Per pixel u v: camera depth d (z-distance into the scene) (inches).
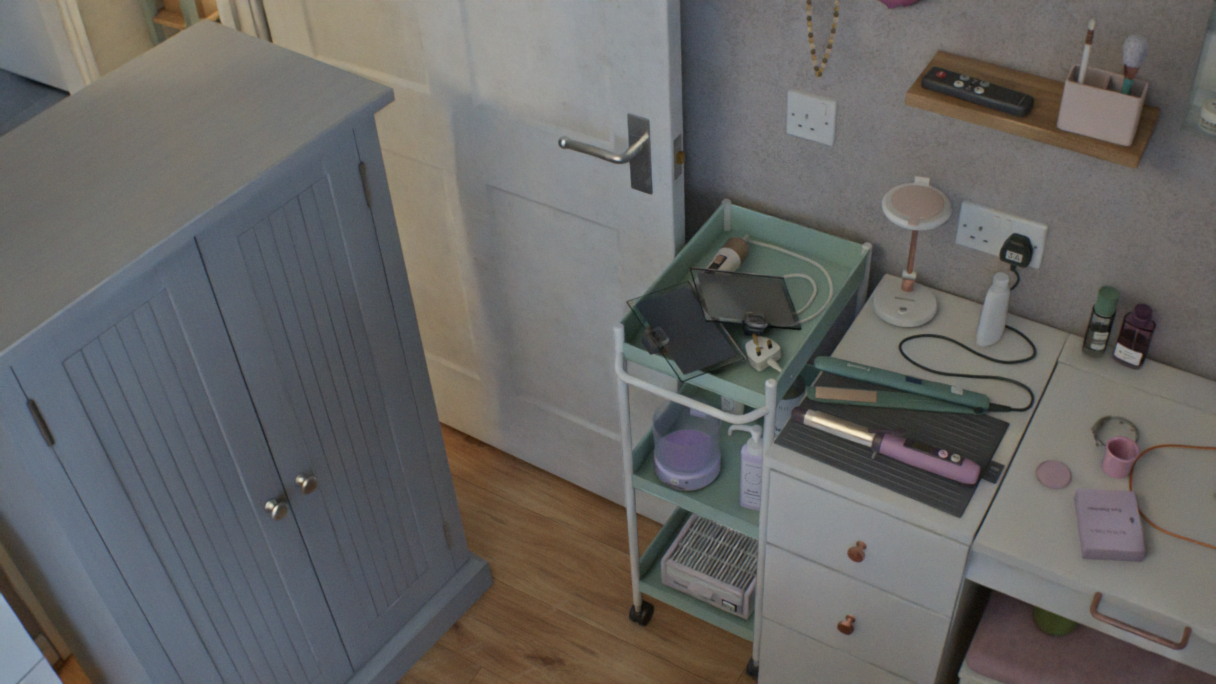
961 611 76.04
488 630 99.89
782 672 86.56
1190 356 75.64
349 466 82.81
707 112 84.59
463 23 82.32
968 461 68.99
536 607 101.34
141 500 67.99
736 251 82.85
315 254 72.27
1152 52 64.92
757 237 86.86
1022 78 69.34
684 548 94.71
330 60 92.82
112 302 61.01
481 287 99.81
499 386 107.40
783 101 80.59
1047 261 77.23
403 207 99.09
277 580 80.98
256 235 67.78
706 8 79.16
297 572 82.27
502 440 112.73
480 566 100.83
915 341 78.91
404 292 80.37
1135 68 61.54
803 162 82.88
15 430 58.81
